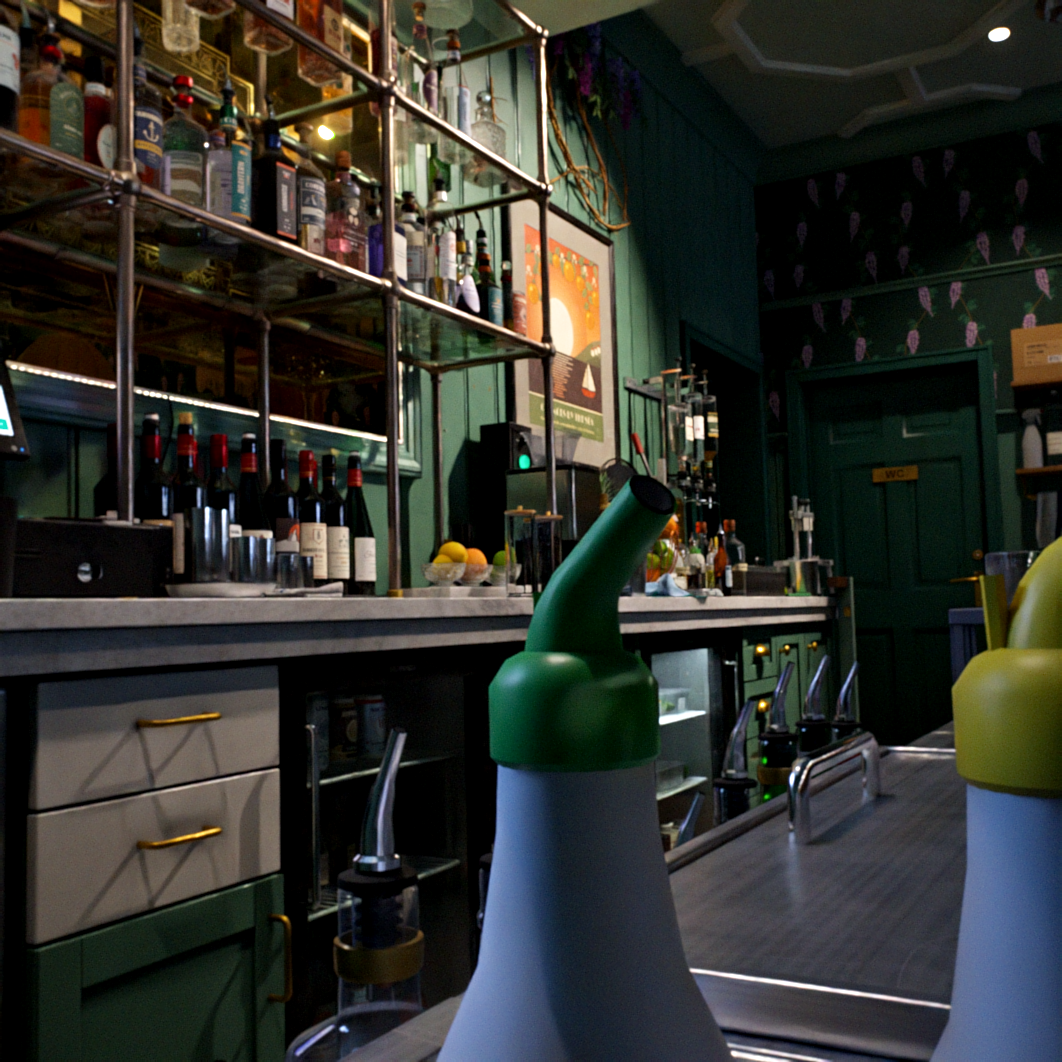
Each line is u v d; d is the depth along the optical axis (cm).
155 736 146.0
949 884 43.1
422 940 41.2
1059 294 523.2
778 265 589.7
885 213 564.0
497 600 215.7
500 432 333.9
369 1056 31.0
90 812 136.8
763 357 591.1
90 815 136.8
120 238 176.0
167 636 146.4
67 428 216.1
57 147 170.4
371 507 295.6
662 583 308.1
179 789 149.0
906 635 558.8
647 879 25.1
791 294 585.5
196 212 189.1
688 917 39.4
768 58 486.0
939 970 33.1
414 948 40.5
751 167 587.9
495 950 25.2
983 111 537.8
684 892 42.9
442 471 311.7
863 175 570.4
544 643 26.0
